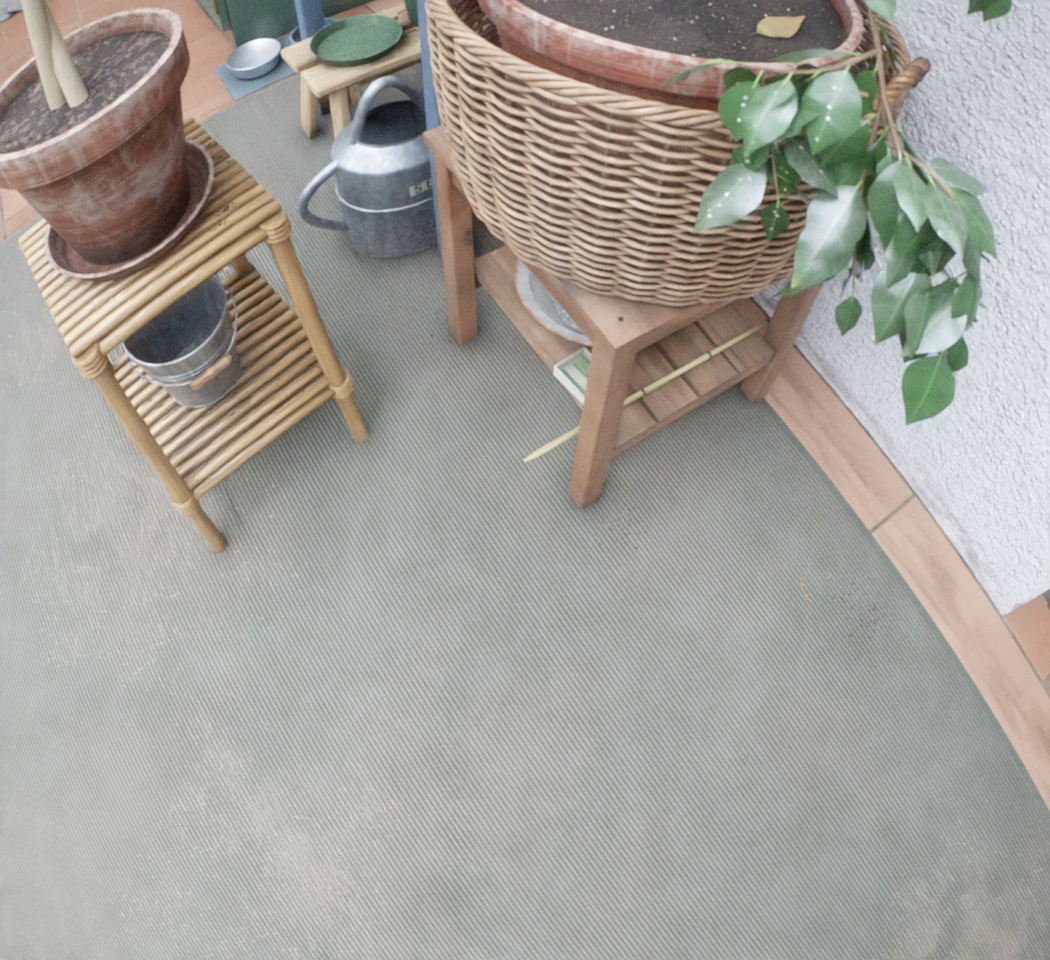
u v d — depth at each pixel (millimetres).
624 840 924
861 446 1153
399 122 1200
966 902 867
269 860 898
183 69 545
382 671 1004
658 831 929
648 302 738
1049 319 723
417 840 919
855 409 1166
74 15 1734
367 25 1186
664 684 1005
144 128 543
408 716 982
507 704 992
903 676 1008
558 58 541
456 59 565
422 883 896
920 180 394
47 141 474
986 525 1000
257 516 1083
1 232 1329
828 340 1138
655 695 999
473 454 1126
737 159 464
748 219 593
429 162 1103
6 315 1230
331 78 1123
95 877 863
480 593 1048
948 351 478
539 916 883
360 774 950
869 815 930
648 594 1052
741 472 1125
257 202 709
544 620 1036
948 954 835
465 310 1124
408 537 1076
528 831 927
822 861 907
